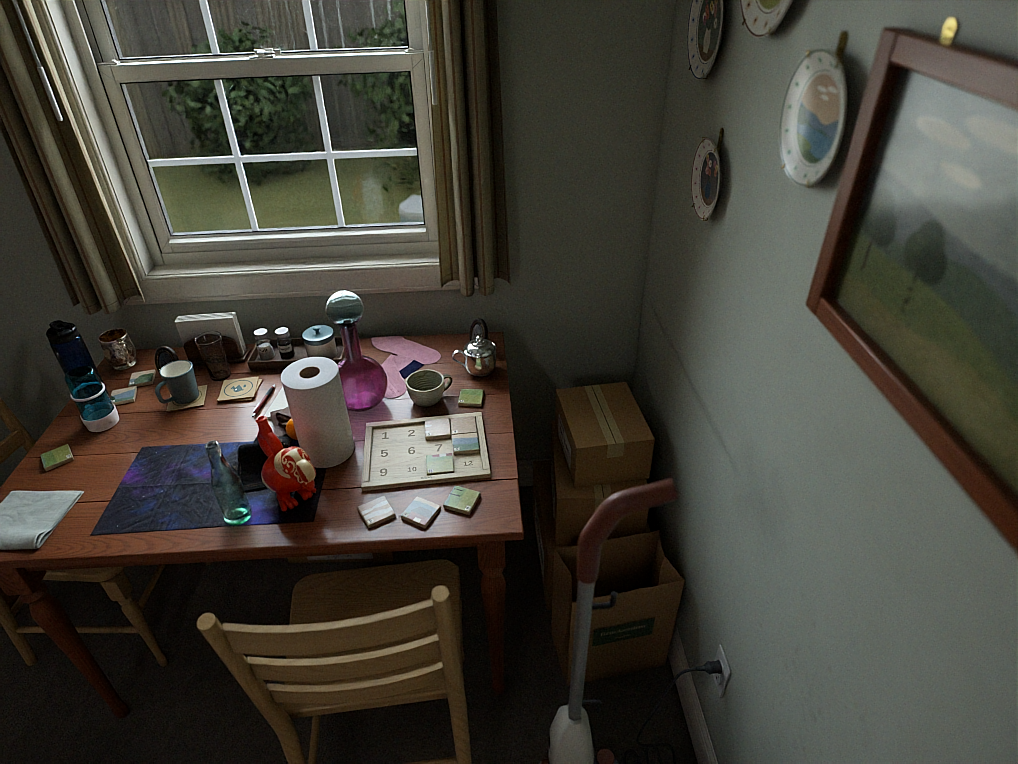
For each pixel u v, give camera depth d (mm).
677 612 1823
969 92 643
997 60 585
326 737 1715
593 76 1649
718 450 1437
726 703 1457
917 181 729
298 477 1290
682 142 1573
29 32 1454
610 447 1744
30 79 1452
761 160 1145
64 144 1583
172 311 1959
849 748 942
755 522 1253
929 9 701
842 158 891
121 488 1452
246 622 2005
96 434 1610
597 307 2050
